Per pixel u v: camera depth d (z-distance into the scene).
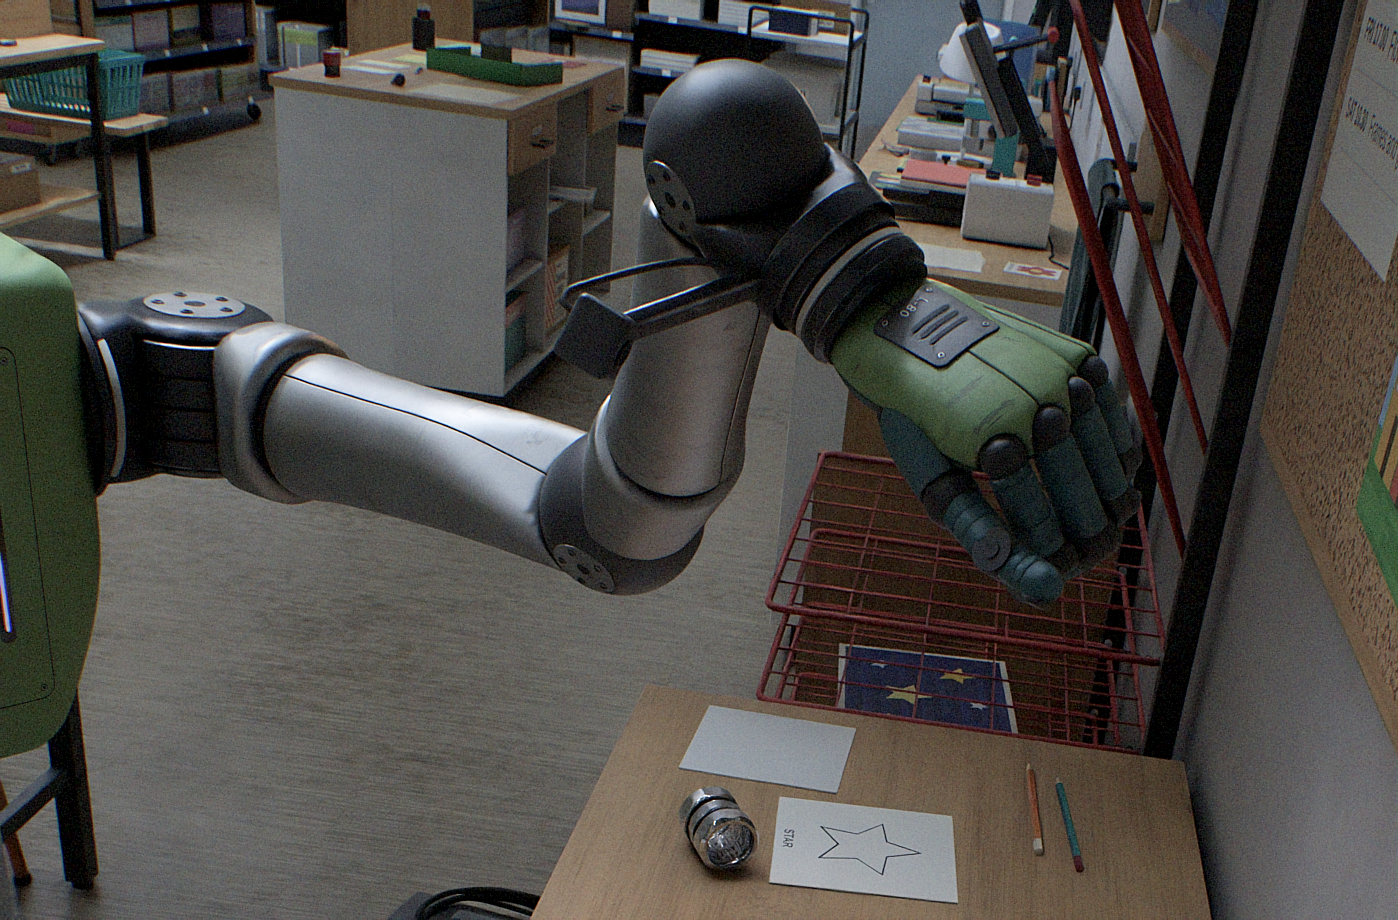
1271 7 1.928
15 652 1.095
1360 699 1.105
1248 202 1.889
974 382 0.664
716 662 4.061
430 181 5.112
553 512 0.996
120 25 8.391
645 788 1.497
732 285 0.693
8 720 1.112
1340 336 1.218
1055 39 4.040
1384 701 0.972
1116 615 2.311
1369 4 1.281
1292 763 1.274
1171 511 1.663
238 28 9.603
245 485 1.126
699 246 0.708
